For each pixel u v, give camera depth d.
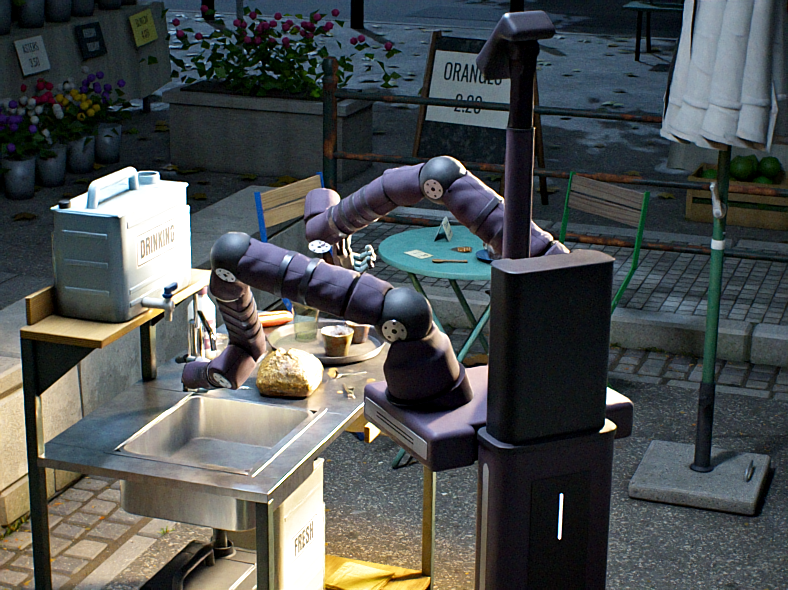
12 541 4.798
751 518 5.007
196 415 3.734
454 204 3.255
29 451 3.377
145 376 3.832
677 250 6.463
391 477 5.280
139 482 3.305
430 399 3.102
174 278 3.525
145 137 10.452
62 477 5.137
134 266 3.348
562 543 3.062
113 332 3.288
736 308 6.706
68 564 4.658
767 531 4.919
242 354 3.429
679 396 6.033
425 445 3.011
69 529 4.882
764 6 4.642
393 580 4.355
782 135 4.782
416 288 5.167
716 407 5.927
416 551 4.761
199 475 3.292
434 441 2.990
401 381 3.100
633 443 5.584
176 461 3.355
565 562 3.078
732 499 5.016
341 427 3.572
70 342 3.267
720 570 4.665
